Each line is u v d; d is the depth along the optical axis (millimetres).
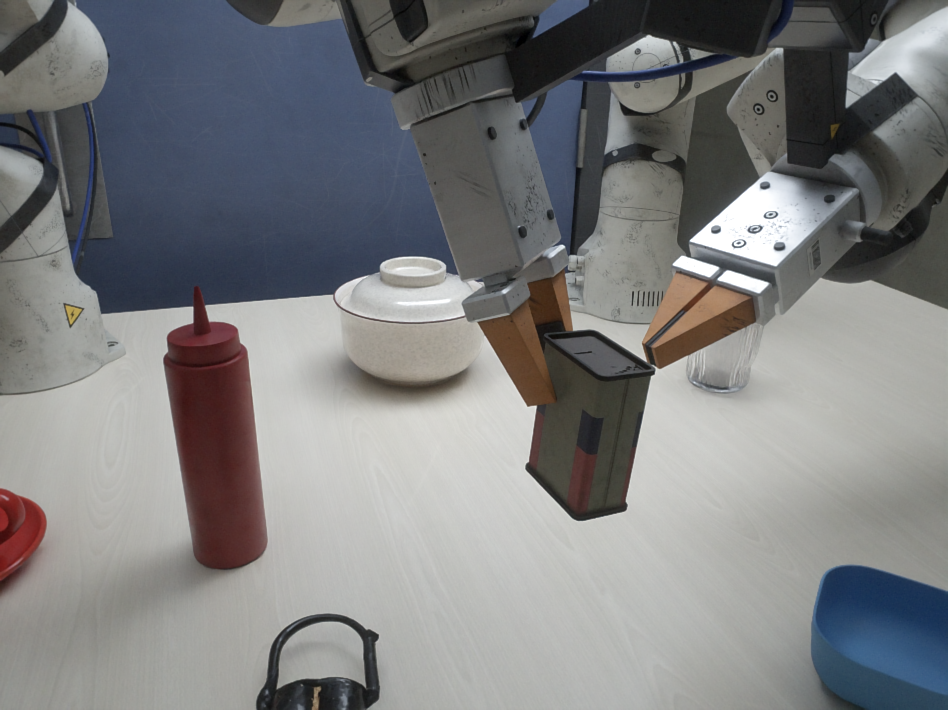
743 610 529
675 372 899
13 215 754
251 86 1138
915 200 457
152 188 1144
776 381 883
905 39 490
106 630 496
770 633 509
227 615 512
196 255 1203
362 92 1197
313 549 579
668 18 298
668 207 1005
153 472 671
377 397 819
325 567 560
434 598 533
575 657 486
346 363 899
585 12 329
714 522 624
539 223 390
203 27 1087
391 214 1289
